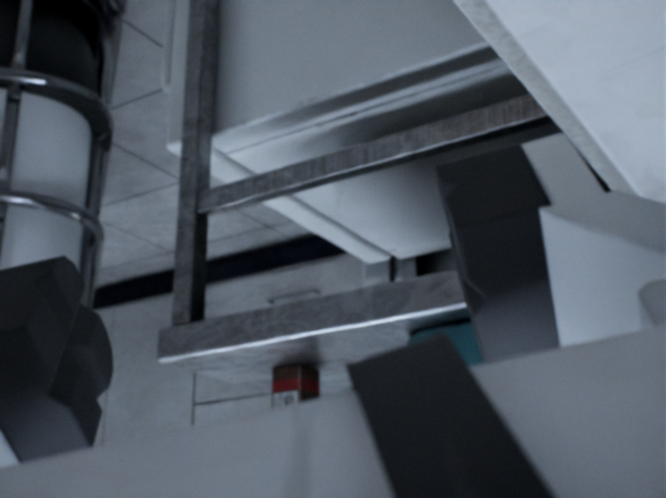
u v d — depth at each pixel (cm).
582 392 5.1
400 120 97.4
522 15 29.7
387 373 5.6
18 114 143.3
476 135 78.6
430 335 78.3
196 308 91.1
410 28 89.6
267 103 97.2
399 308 76.7
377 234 128.3
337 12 95.7
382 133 100.1
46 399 9.7
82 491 5.4
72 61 153.6
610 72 33.0
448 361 5.5
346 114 96.2
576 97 34.7
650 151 39.0
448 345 5.7
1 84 144.3
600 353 5.4
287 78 96.7
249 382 99.4
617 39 31.1
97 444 312.6
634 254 7.7
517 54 35.6
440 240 130.7
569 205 8.5
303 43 97.0
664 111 35.6
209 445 5.6
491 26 33.8
